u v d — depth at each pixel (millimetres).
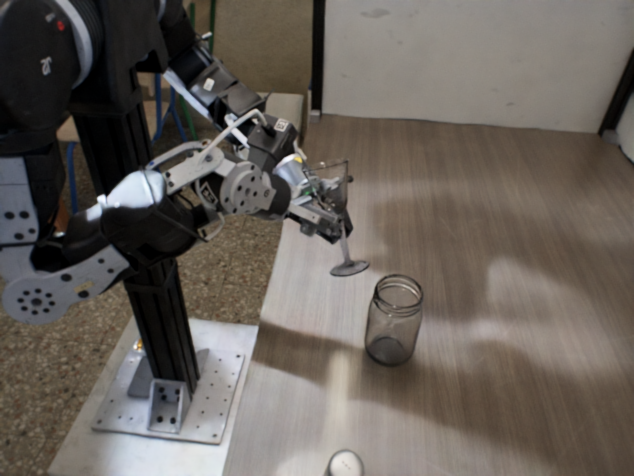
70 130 1819
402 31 1257
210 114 837
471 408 685
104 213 480
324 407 680
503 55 1274
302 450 631
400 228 1004
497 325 806
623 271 919
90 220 492
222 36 2502
